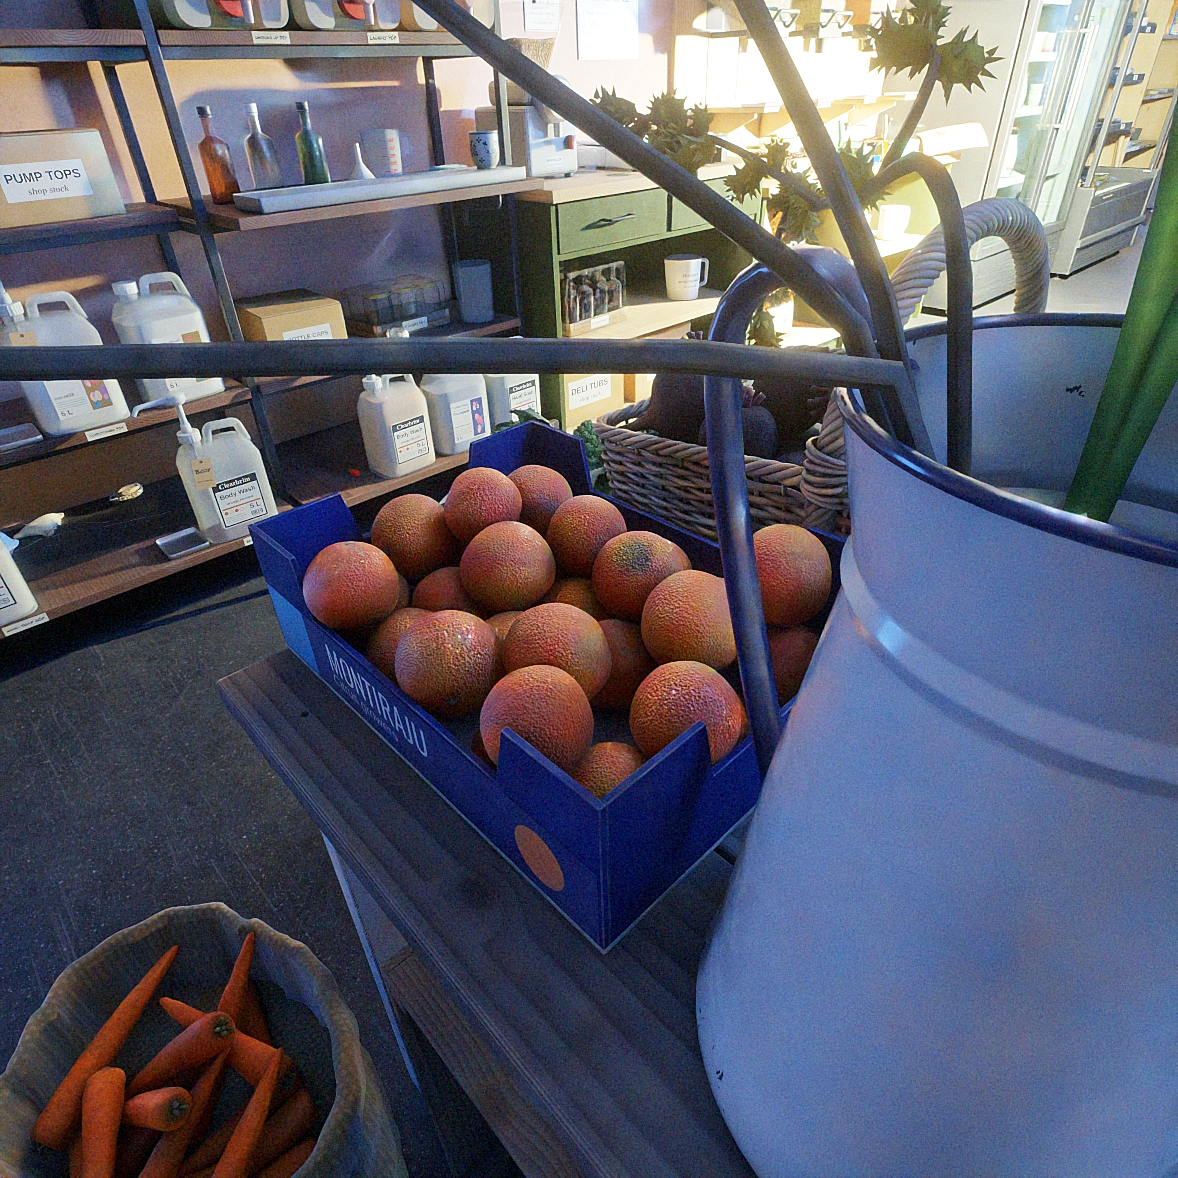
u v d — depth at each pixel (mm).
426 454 2234
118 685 1783
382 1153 768
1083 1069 217
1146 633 150
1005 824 197
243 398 1927
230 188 2076
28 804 1490
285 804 1468
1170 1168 248
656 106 482
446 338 164
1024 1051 220
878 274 230
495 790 435
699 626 494
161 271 2043
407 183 1840
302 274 2297
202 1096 672
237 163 2063
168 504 2101
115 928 1260
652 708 432
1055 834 190
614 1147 345
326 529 639
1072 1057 216
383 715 536
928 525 176
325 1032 793
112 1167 637
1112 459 249
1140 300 228
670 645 503
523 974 413
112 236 1744
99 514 2065
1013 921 205
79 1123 684
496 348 163
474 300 2664
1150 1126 229
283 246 2229
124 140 1877
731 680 600
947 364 257
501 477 620
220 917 798
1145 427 240
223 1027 682
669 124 463
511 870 468
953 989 224
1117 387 240
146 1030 801
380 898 464
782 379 171
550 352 164
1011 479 286
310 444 2426
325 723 583
